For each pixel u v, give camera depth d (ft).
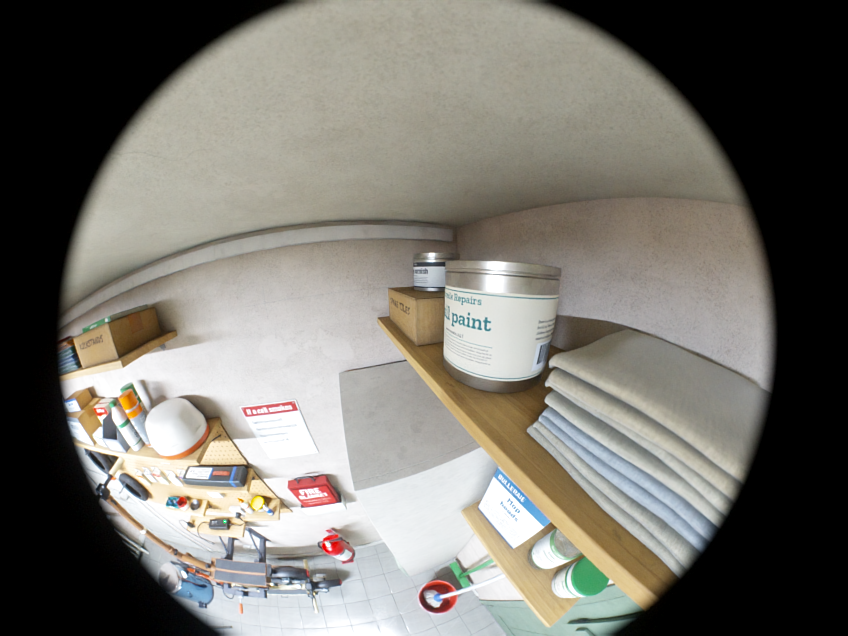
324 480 2.112
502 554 0.828
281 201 0.806
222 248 1.074
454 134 0.425
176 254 0.888
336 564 2.950
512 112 0.279
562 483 0.317
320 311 1.674
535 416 0.563
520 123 0.316
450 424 1.205
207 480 1.202
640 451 0.187
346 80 0.185
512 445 0.467
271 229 1.270
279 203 0.824
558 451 0.384
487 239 1.548
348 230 1.485
